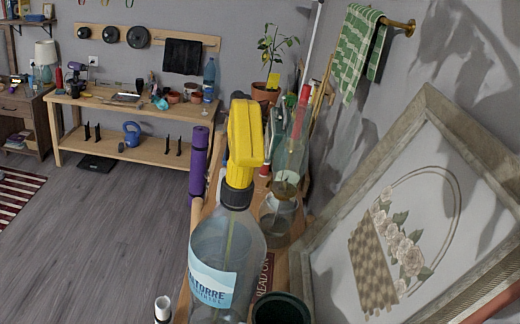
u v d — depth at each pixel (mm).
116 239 1974
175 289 1751
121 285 1696
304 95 785
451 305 290
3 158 2419
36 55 2228
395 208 475
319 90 1125
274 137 918
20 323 1344
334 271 545
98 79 2432
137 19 2269
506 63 348
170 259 1929
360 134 882
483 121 386
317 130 1445
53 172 2405
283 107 986
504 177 300
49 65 2459
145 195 2391
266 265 669
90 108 2658
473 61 417
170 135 2763
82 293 1589
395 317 371
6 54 2346
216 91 2548
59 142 2399
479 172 341
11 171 2294
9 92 2183
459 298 286
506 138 339
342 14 1264
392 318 375
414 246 402
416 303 352
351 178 594
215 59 2416
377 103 787
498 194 304
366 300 436
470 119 371
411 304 358
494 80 369
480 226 319
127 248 1932
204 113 2258
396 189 493
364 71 778
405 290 379
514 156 291
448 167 406
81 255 1804
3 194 2061
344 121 1053
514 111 329
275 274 654
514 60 334
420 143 485
